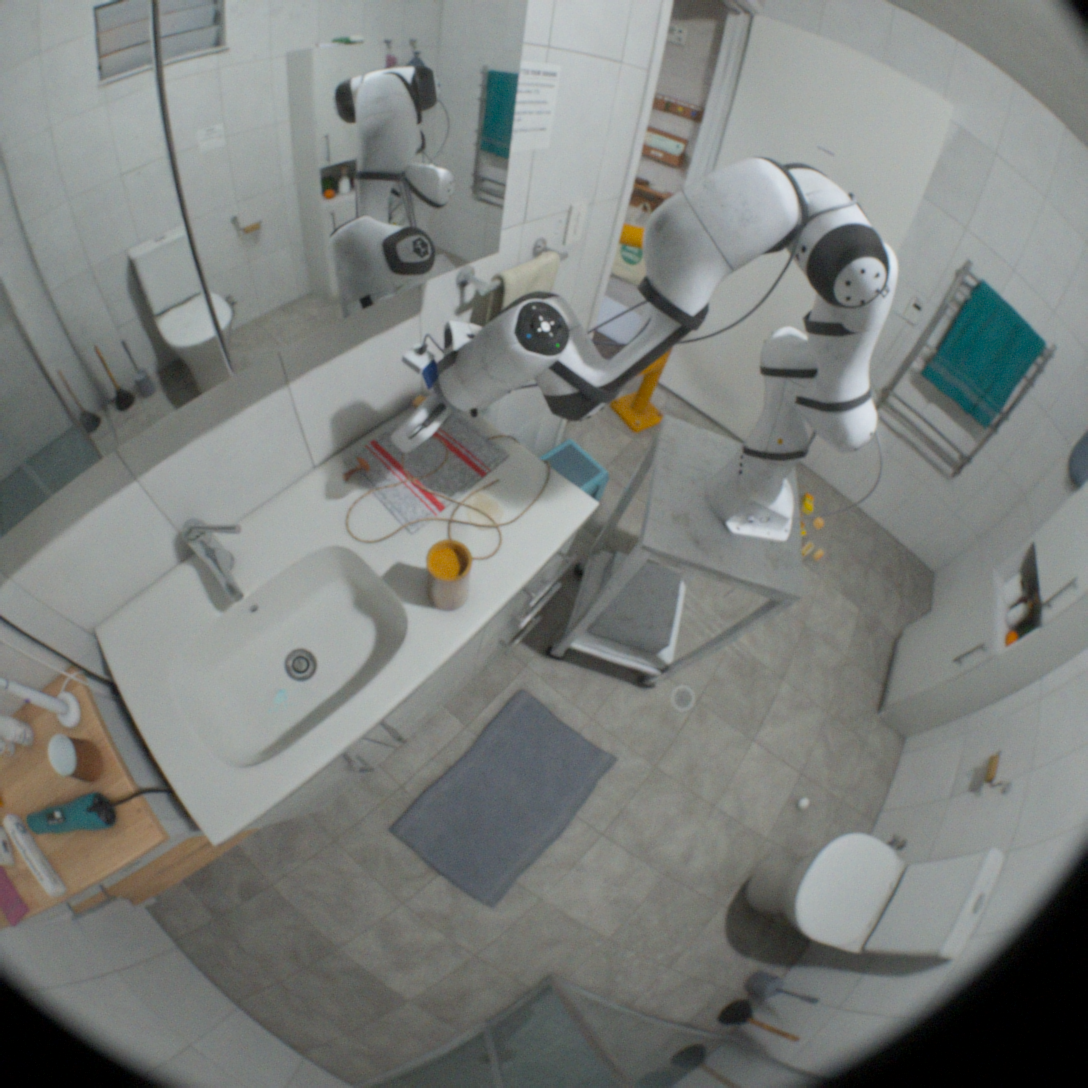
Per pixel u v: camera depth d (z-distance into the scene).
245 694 0.666
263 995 0.448
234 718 0.625
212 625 0.637
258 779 0.478
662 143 1.797
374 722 0.573
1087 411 0.661
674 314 0.459
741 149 1.455
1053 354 0.750
